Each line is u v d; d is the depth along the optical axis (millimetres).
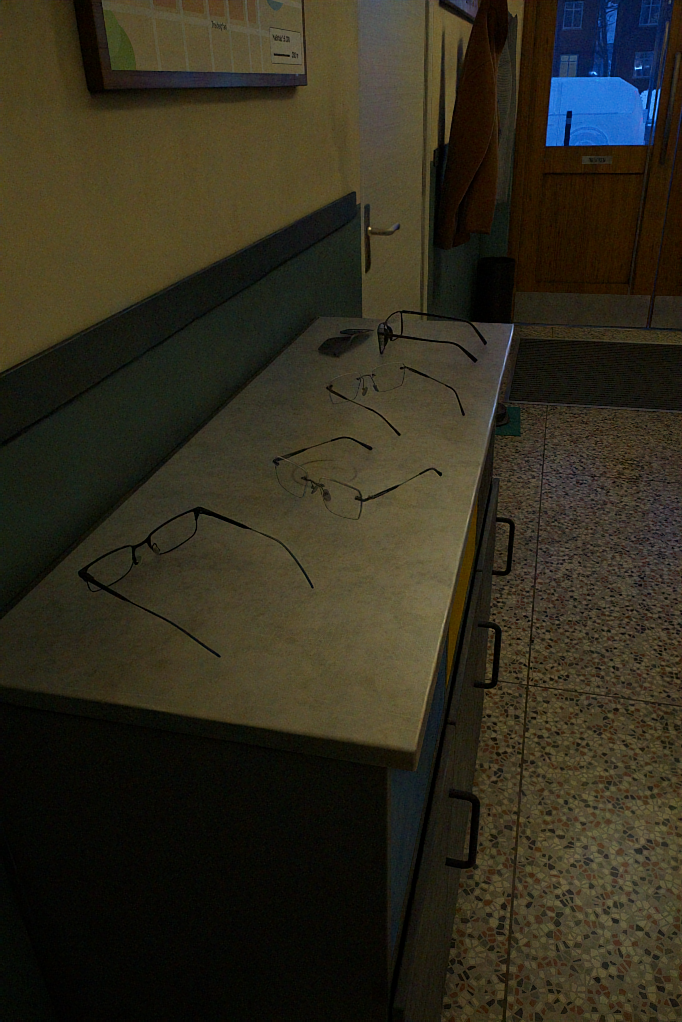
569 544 2551
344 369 1178
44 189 657
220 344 1042
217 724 532
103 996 751
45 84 645
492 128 2612
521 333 4703
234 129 1022
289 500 808
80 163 702
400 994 657
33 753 604
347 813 549
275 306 1238
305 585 669
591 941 1374
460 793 924
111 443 797
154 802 595
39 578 690
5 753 612
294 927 626
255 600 651
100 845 638
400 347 1269
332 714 531
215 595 659
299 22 1171
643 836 1562
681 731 1810
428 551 713
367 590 660
